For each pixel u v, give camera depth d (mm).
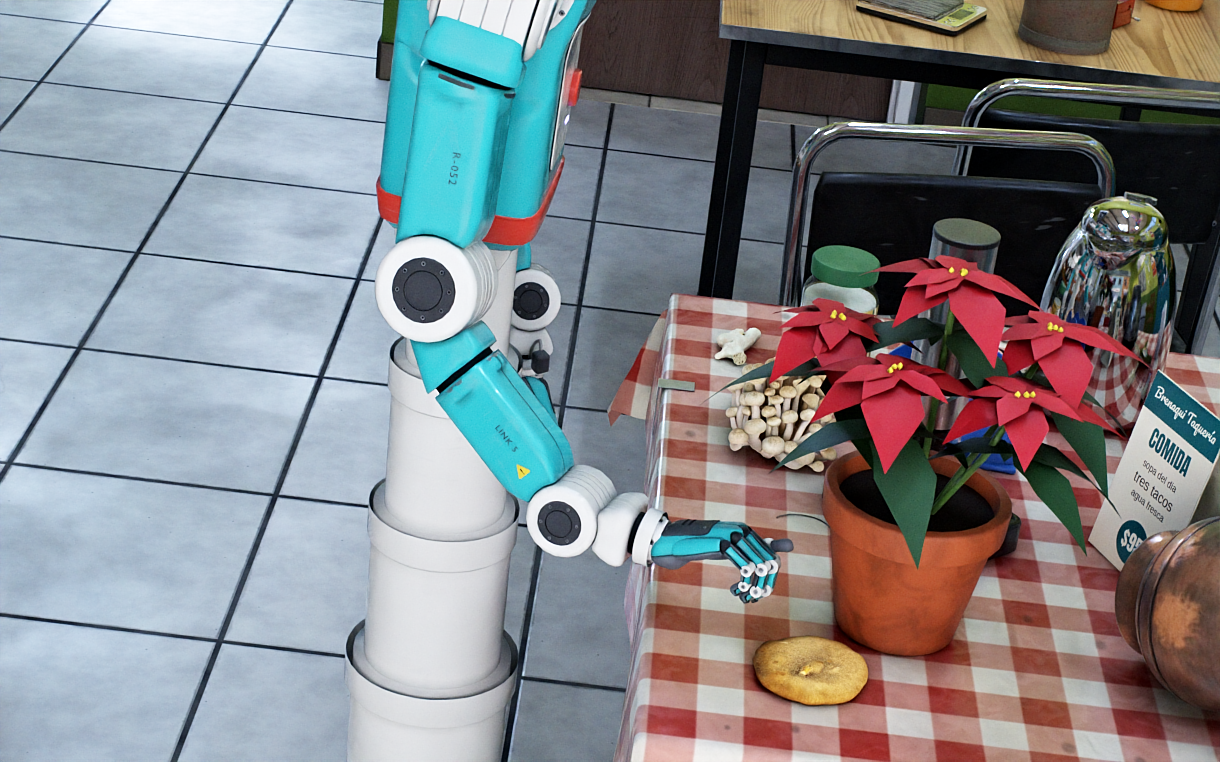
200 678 3000
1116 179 2948
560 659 3127
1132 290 2127
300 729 2924
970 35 3294
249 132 4742
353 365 3848
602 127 4983
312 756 2876
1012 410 1665
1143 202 2155
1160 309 2143
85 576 3189
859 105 5163
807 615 1853
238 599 3177
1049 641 1855
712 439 2107
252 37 5271
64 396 3647
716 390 2197
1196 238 3015
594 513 1762
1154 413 1947
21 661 2993
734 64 4011
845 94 5154
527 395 1792
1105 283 2129
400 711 2114
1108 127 2909
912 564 1748
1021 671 1811
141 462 3486
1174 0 3502
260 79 5030
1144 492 1948
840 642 1822
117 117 4741
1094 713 1769
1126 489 1970
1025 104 5051
